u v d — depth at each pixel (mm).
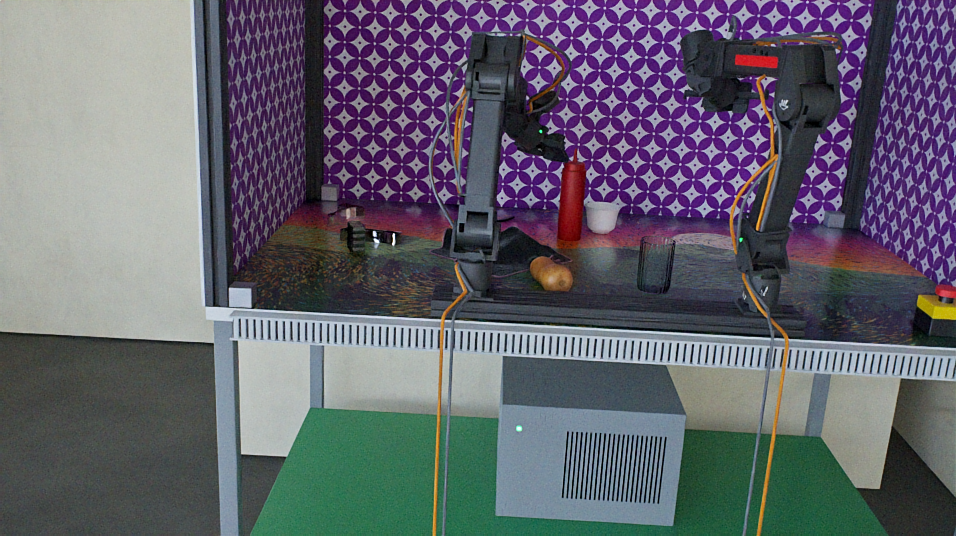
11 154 3415
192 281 3537
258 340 1606
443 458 2347
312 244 2027
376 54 2354
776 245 1615
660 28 2314
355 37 2344
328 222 2185
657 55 2332
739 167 2405
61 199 3459
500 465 2070
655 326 1621
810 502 2227
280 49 2066
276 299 1677
